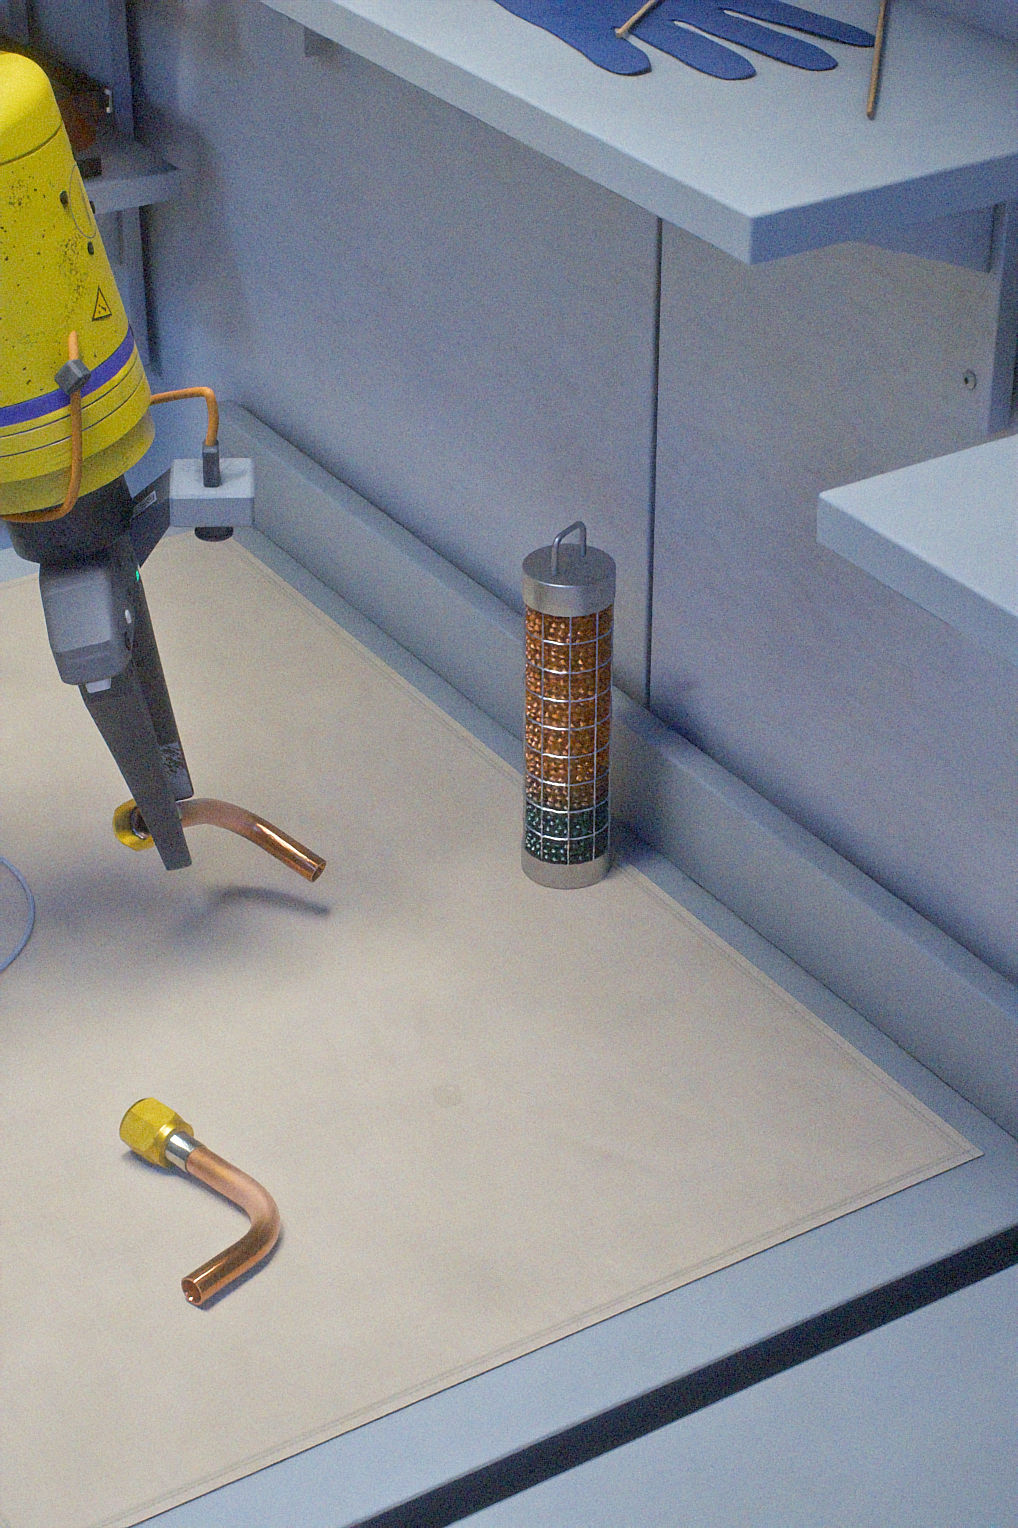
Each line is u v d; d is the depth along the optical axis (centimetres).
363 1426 117.0
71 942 144.9
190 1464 115.1
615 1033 138.6
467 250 155.8
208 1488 114.1
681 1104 134.1
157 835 136.9
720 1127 132.7
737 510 141.1
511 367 155.4
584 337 148.4
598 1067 136.4
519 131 108.4
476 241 154.8
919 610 131.1
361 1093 134.8
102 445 125.5
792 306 132.8
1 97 118.6
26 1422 117.1
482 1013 140.0
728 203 98.7
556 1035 138.5
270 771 158.3
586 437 151.0
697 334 139.8
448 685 166.2
